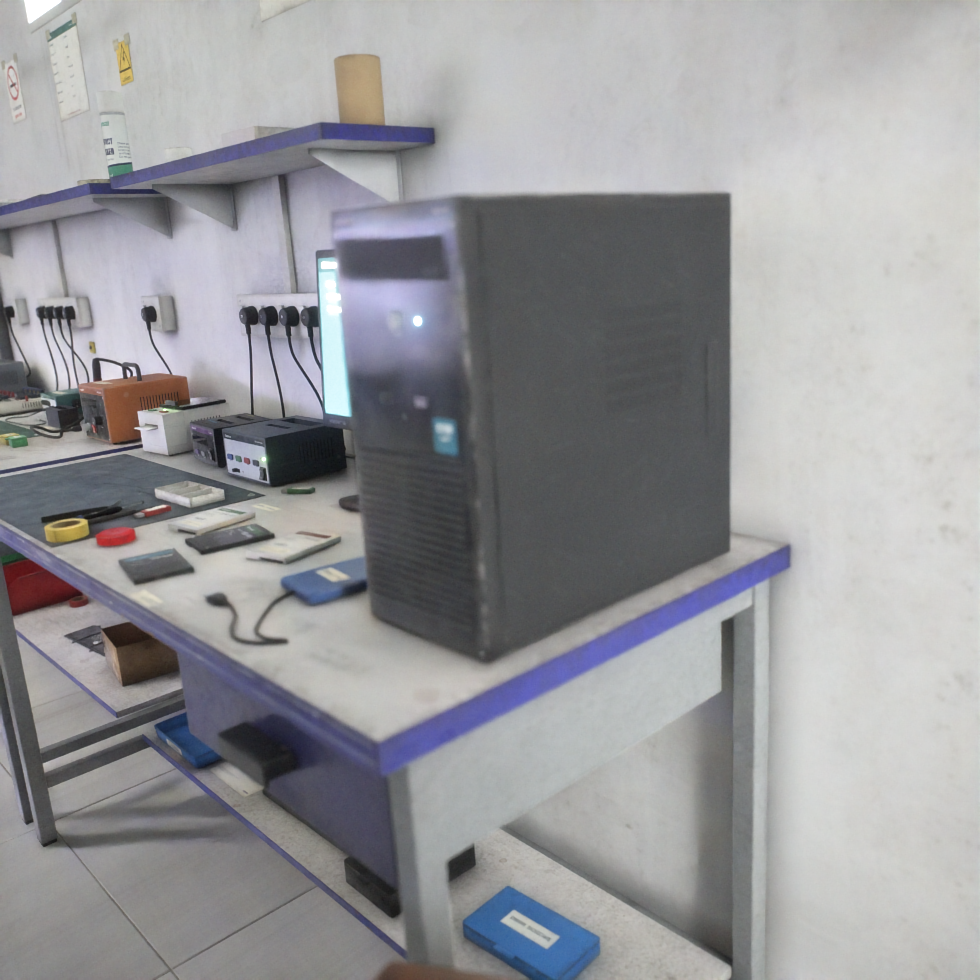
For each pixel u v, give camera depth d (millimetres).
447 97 1354
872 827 1092
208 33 1804
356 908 1405
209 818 1937
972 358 898
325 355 1432
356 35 1476
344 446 1603
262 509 1390
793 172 991
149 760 2182
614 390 874
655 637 969
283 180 1716
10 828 1947
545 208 779
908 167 904
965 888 1021
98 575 1132
